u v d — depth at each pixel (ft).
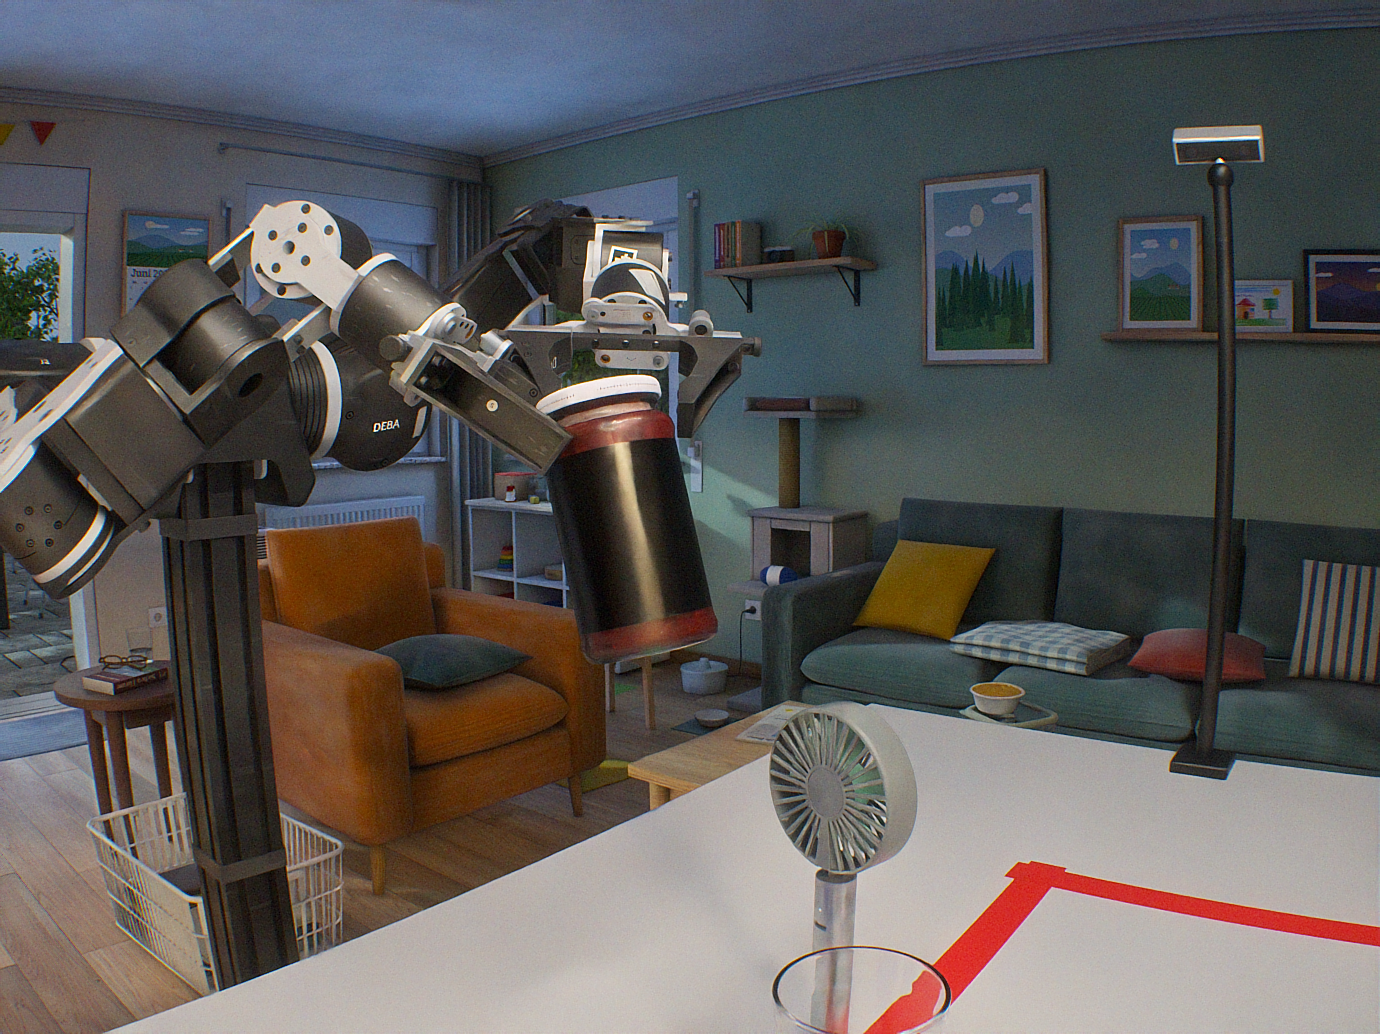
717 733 7.514
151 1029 1.651
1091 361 11.126
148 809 7.163
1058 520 10.689
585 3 10.282
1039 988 1.870
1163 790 2.886
